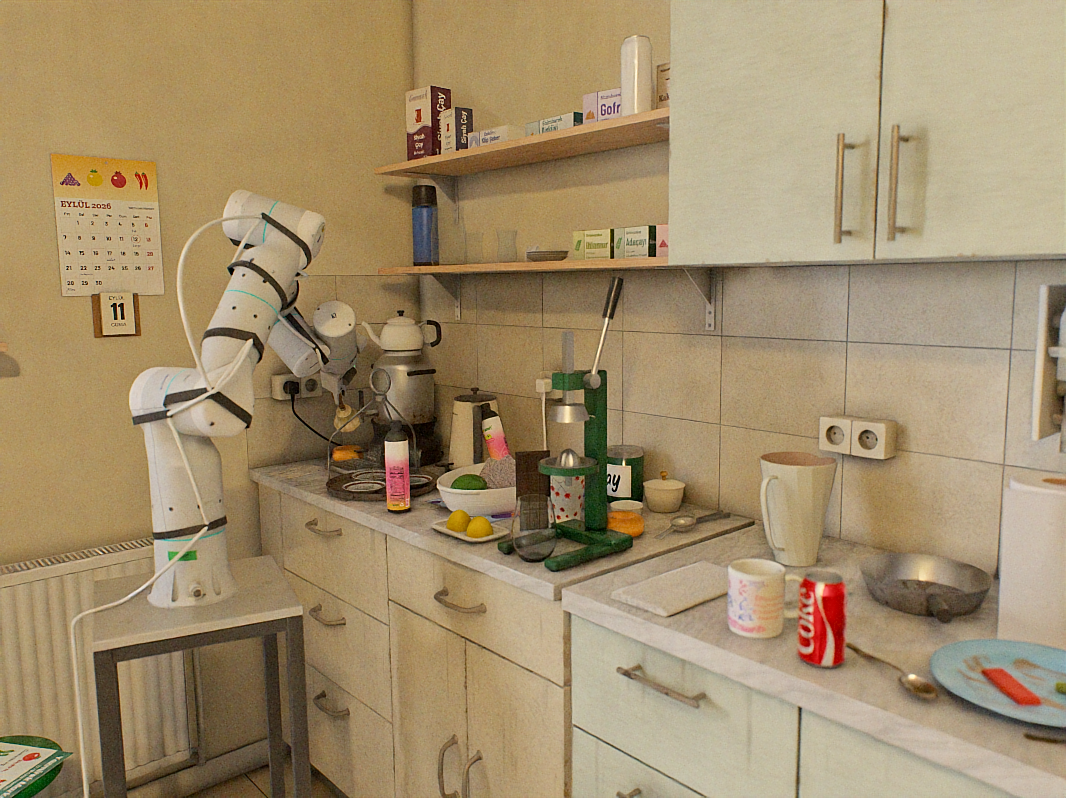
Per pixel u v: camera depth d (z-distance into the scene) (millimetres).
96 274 2129
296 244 1649
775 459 1630
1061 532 1170
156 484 1522
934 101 1184
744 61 1405
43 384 2076
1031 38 1087
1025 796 918
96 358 2150
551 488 1831
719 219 1471
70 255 2087
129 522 2237
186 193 2259
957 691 1041
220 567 1576
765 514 1524
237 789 2423
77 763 2091
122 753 1708
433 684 1845
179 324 2277
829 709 1089
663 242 1816
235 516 2426
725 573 1493
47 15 2013
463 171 2454
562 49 2181
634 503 1908
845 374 1680
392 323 2440
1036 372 1306
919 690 1077
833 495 1722
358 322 2632
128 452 2220
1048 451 1418
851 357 1666
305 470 2413
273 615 1508
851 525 1699
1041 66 1081
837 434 1673
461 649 1751
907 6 1199
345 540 2088
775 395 1803
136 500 2244
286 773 2501
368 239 2629
